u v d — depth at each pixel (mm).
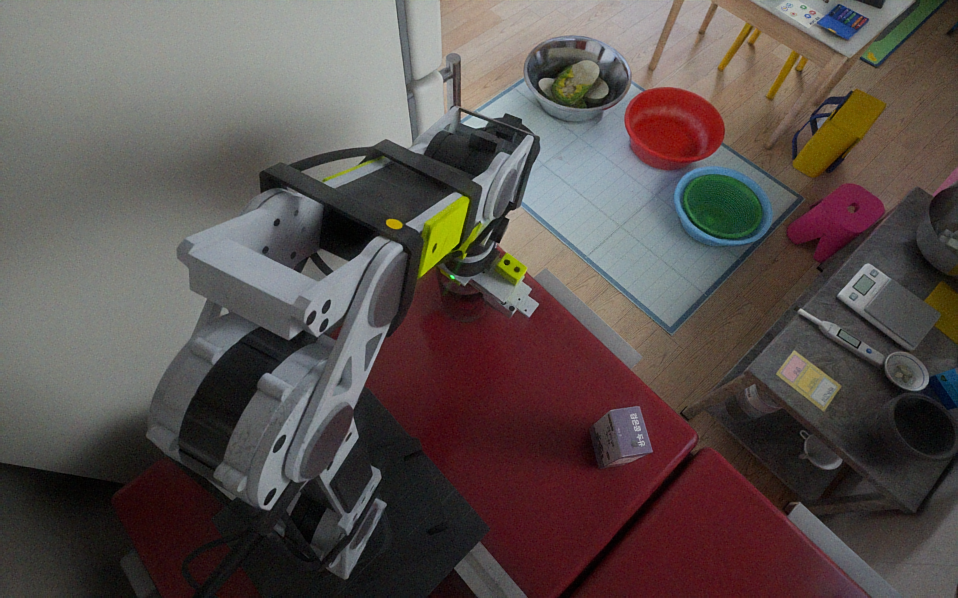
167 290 586
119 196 464
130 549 806
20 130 374
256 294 200
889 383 1242
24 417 572
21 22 332
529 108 2253
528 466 650
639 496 637
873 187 2083
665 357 1751
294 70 497
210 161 504
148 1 373
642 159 2097
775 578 598
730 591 592
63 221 445
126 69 394
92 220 463
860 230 1787
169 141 460
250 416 221
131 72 398
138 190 473
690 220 1951
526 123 2213
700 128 2132
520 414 680
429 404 684
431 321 738
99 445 701
